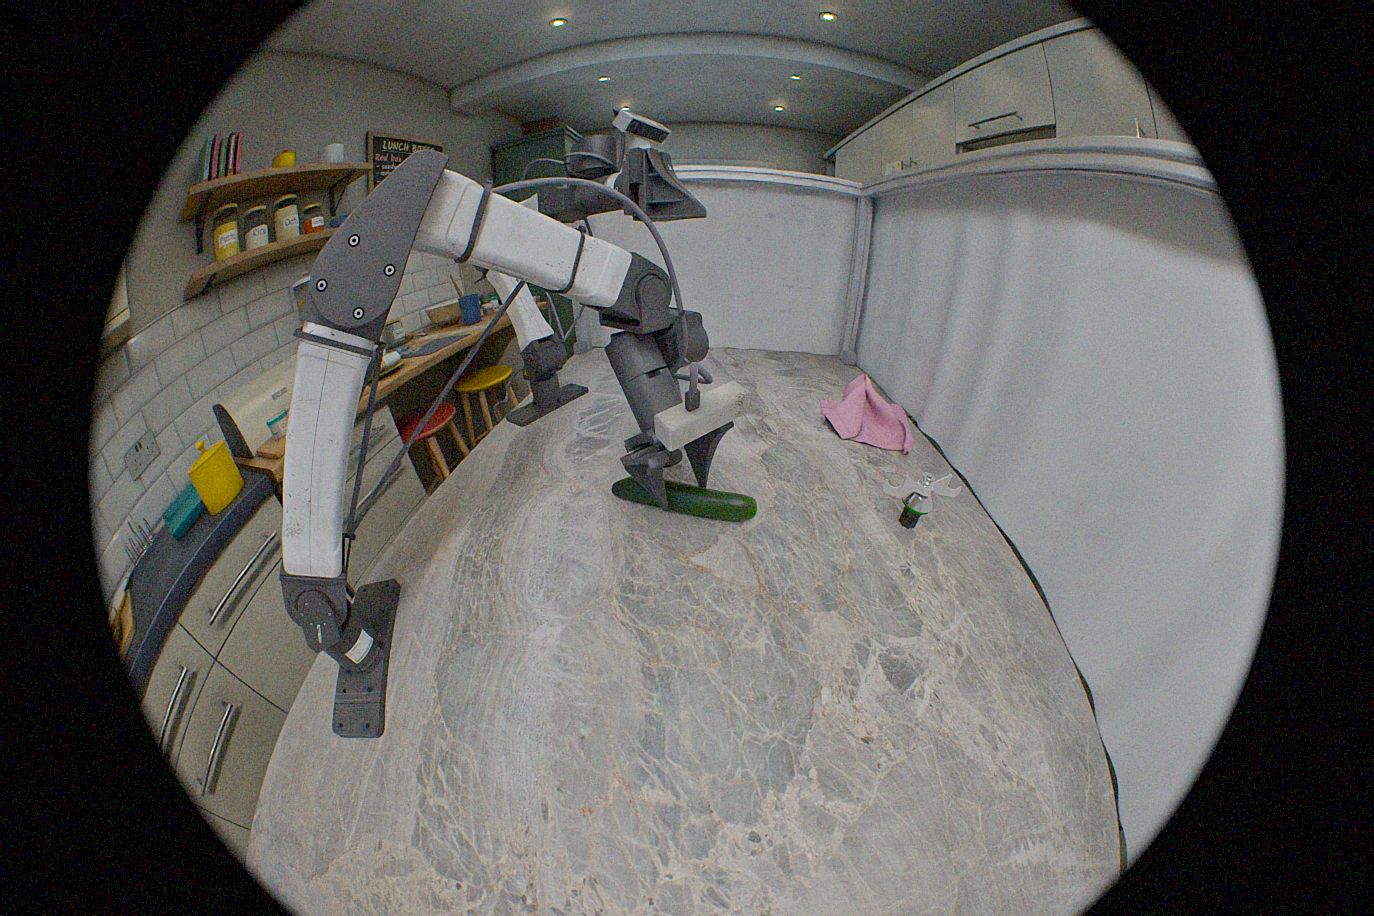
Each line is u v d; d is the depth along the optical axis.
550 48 0.838
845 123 1.782
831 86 1.241
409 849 0.094
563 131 1.502
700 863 0.135
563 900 0.099
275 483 0.435
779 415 0.677
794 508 0.450
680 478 0.506
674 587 0.349
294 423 0.133
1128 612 0.136
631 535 0.411
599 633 0.302
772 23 0.703
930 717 0.208
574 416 0.675
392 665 0.235
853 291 0.888
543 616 0.313
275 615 0.366
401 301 1.252
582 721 0.229
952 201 0.423
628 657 0.282
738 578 0.358
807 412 0.691
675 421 0.275
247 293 0.418
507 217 0.191
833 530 0.414
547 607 0.322
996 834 0.091
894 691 0.237
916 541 0.389
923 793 0.152
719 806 0.174
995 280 0.372
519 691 0.244
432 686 0.230
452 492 0.471
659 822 0.163
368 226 0.114
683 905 0.105
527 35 0.671
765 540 0.404
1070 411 0.260
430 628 0.281
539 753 0.200
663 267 0.948
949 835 0.112
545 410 0.679
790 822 0.158
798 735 0.218
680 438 0.282
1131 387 0.158
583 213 0.420
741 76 1.301
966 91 0.517
